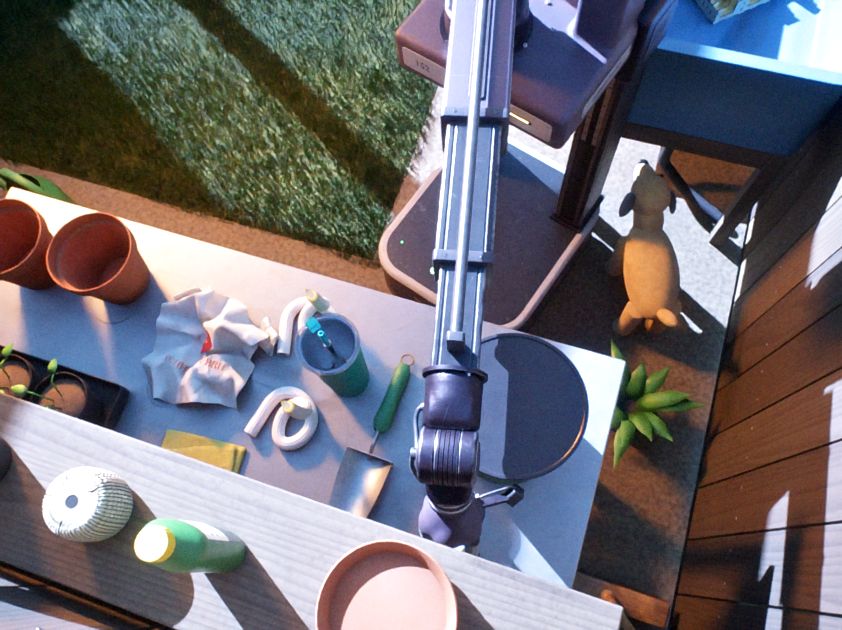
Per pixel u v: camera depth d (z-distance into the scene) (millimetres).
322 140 2449
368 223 2324
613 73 1212
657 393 1890
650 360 2096
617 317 2149
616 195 2290
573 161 1717
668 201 1897
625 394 1926
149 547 604
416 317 1263
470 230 881
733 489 1646
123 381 1264
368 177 2375
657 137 1822
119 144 2508
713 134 1743
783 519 1325
